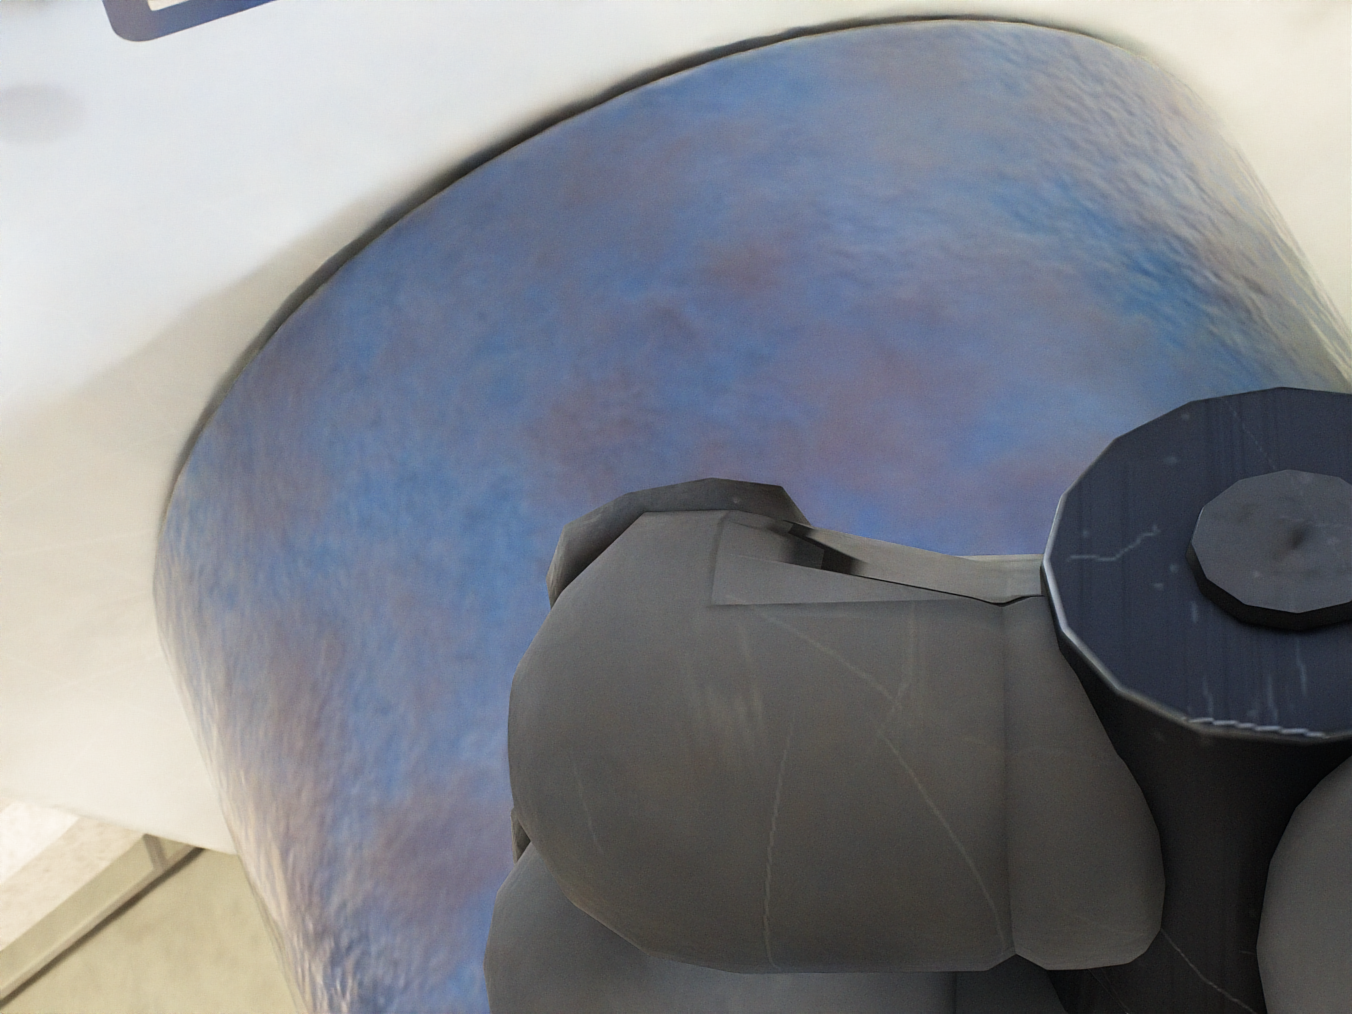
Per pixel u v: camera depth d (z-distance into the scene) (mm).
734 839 101
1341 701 95
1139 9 304
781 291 272
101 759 344
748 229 275
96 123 267
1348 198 343
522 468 273
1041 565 101
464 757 270
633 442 269
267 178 280
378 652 278
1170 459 103
